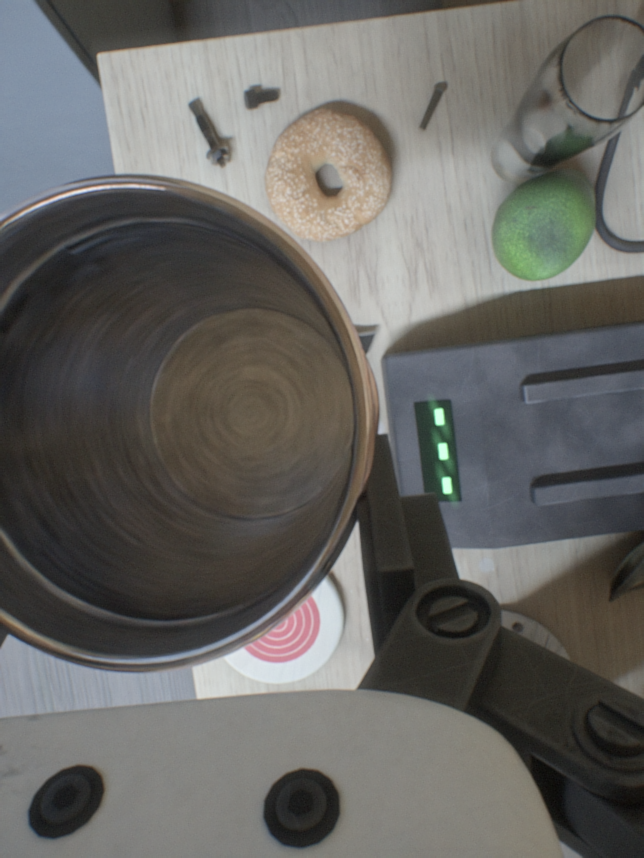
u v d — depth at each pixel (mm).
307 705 57
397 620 83
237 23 1294
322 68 467
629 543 506
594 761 69
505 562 506
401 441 458
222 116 469
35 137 775
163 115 468
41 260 124
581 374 430
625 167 478
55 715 59
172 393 205
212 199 105
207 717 57
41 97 671
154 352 196
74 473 159
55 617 119
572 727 73
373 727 54
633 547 506
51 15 540
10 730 58
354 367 103
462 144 474
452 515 450
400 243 480
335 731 54
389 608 91
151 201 112
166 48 463
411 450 456
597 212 474
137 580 142
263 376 201
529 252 414
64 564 134
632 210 481
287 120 470
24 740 57
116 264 140
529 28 467
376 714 55
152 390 205
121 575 142
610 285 486
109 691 1425
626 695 75
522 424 432
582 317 488
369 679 76
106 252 133
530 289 485
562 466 436
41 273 127
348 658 511
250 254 129
